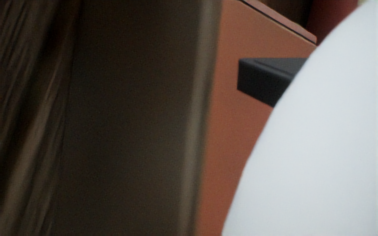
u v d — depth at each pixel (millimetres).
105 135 108
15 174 106
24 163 108
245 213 52
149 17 106
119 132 106
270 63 81
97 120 109
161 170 100
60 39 115
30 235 109
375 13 50
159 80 103
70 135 112
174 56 102
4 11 101
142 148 103
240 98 107
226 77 103
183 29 101
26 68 106
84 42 113
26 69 106
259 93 78
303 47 128
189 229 97
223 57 102
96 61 111
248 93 81
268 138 54
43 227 111
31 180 108
